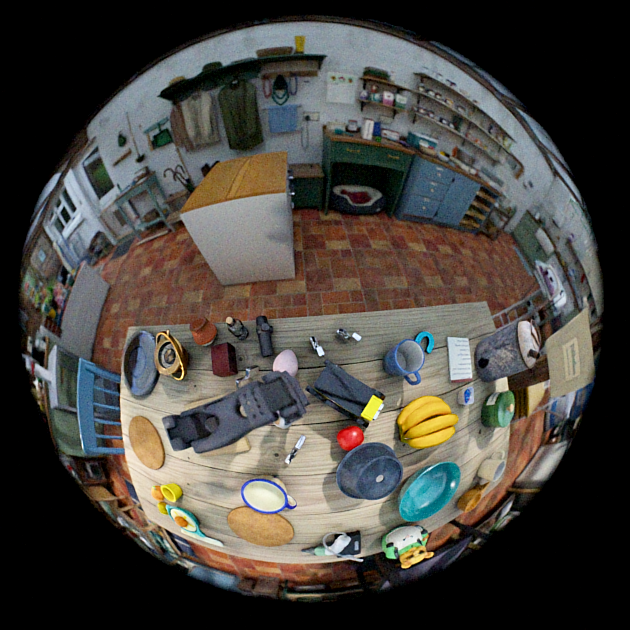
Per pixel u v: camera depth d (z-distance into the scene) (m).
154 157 1.070
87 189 0.745
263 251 1.173
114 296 1.421
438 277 1.538
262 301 1.396
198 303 1.384
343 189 1.845
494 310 1.383
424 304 1.401
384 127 1.213
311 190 1.677
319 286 1.460
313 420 0.395
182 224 1.909
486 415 0.331
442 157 1.069
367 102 0.880
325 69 0.610
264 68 0.544
